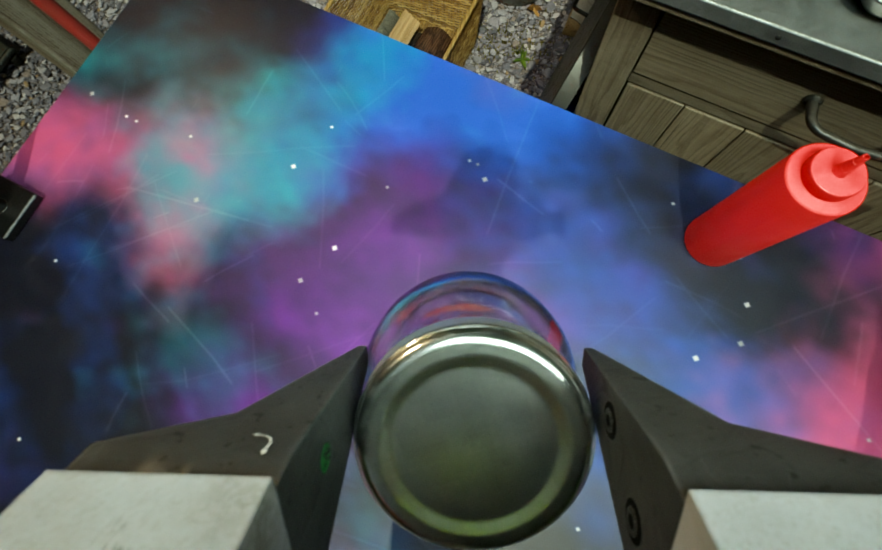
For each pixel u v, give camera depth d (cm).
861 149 52.4
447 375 10.9
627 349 45.1
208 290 49.4
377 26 146.6
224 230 50.8
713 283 46.0
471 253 48.3
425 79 53.2
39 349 49.2
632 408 9.1
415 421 11.1
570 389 10.8
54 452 46.7
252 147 52.8
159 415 46.8
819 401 43.0
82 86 56.2
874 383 43.0
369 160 51.4
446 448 11.2
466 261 48.2
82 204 52.7
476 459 11.3
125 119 54.8
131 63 56.5
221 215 51.2
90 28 80.1
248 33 56.3
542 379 10.8
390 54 54.3
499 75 142.8
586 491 42.6
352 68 54.2
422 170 50.7
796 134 60.3
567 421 11.0
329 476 9.7
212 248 50.4
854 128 55.3
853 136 56.4
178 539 6.1
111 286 50.2
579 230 48.1
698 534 6.3
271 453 7.8
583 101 75.1
